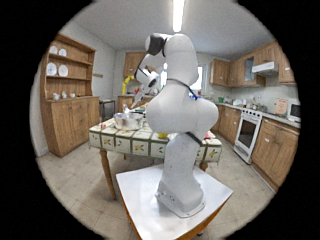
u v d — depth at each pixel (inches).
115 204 28.74
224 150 76.94
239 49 81.15
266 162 38.52
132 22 61.94
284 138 29.71
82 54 65.39
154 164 57.60
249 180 40.91
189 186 12.60
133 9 46.33
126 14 50.93
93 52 72.62
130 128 25.26
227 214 25.06
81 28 53.43
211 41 82.22
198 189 12.77
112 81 128.52
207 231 19.89
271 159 35.49
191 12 47.56
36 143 34.06
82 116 63.35
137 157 62.58
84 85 77.71
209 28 62.02
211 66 114.01
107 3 35.94
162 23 64.31
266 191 29.86
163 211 11.51
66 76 50.28
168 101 10.38
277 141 33.98
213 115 12.68
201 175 19.68
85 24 51.46
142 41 98.11
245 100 73.34
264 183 35.49
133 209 11.24
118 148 23.12
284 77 35.27
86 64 70.66
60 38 36.58
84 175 38.35
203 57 117.24
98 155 57.18
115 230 18.58
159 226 9.05
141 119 27.48
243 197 31.21
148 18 57.80
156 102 10.39
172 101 10.43
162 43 14.13
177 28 65.88
